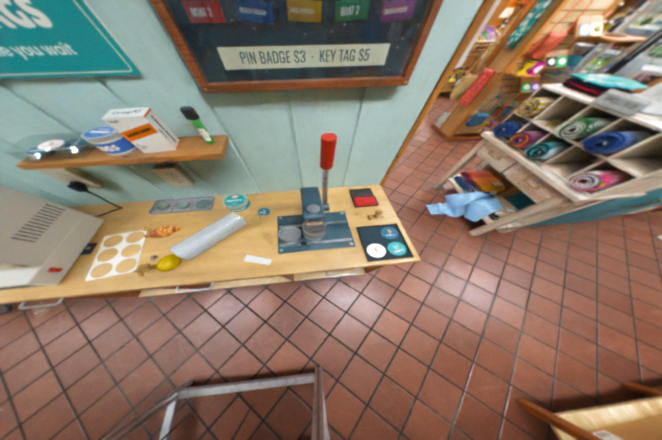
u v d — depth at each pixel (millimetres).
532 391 1003
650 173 764
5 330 1185
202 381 1031
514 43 1686
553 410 959
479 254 1518
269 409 962
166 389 1010
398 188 2013
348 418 941
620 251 1531
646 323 1204
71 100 417
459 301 1291
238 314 1241
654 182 839
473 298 1302
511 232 1651
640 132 810
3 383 1028
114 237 707
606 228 1676
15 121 448
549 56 1693
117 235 713
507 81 1920
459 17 351
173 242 693
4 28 301
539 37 1583
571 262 1471
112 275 613
